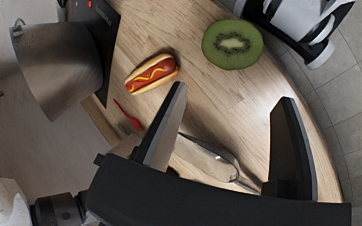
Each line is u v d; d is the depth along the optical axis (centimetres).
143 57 23.7
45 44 21.6
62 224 15.4
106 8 22.2
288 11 21.4
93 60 32.1
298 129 5.0
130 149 40.6
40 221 13.1
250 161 19.8
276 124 6.8
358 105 42.8
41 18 38.8
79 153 49.3
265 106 14.4
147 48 21.9
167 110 7.1
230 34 10.6
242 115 17.1
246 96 15.5
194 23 14.8
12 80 44.0
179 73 20.5
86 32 29.7
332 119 59.1
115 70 32.6
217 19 12.9
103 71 36.7
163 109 7.2
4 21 26.3
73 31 27.0
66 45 25.4
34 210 14.1
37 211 14.0
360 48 31.5
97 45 31.7
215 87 17.8
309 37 22.3
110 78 36.7
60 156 44.9
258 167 19.2
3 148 33.1
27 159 37.3
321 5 14.6
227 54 11.0
